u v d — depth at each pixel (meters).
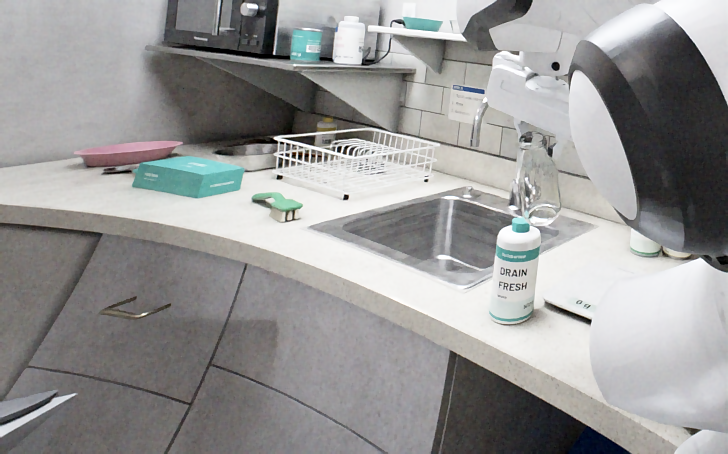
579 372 0.750
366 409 0.955
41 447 0.876
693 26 0.190
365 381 0.964
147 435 1.195
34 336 1.391
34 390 1.351
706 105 0.172
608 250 1.210
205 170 1.419
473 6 0.508
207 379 1.158
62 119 1.776
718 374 0.319
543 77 0.744
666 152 0.170
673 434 0.658
